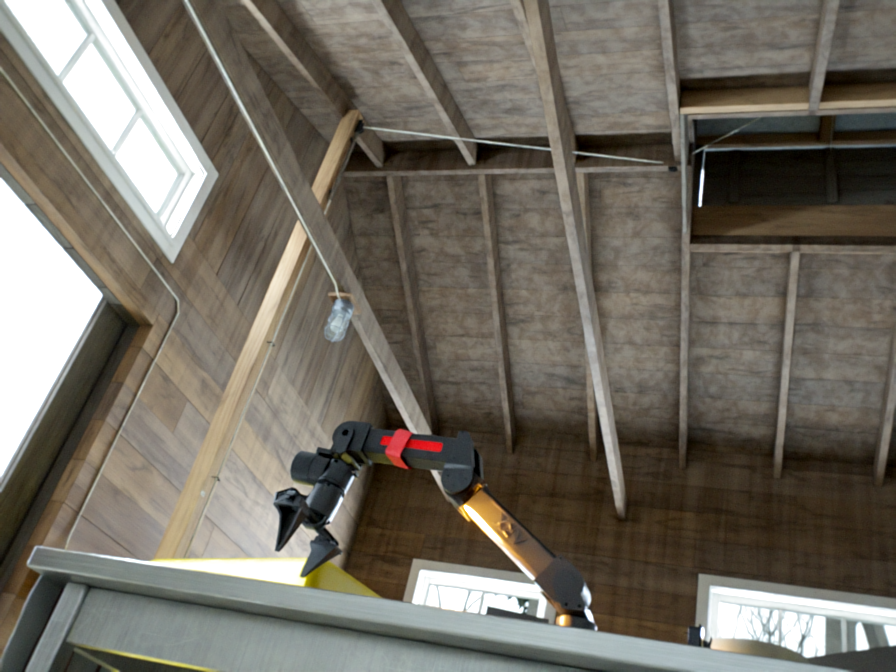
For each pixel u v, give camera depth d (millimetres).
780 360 5396
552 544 5766
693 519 5639
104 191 3567
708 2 3691
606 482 5936
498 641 1138
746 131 5554
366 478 6291
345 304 4265
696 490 5749
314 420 5461
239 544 4687
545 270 5576
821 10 3648
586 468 6036
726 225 5140
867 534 5323
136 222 3763
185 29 4024
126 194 3675
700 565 5451
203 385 4298
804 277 5085
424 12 4016
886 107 4044
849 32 3764
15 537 3422
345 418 5899
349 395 5943
